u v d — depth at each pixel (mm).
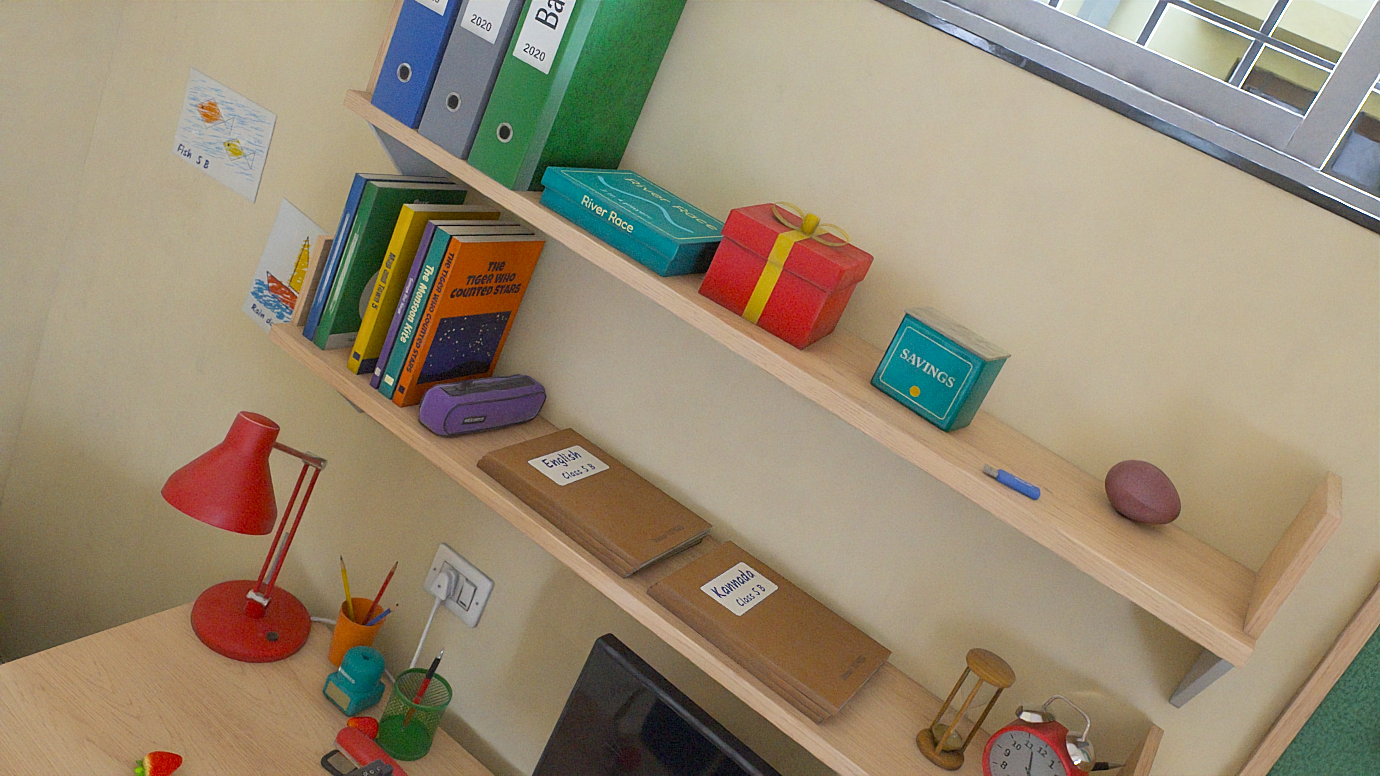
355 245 1475
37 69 1884
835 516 1428
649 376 1534
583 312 1573
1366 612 1143
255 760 1518
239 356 1909
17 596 2292
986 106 1285
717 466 1500
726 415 1485
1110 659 1287
